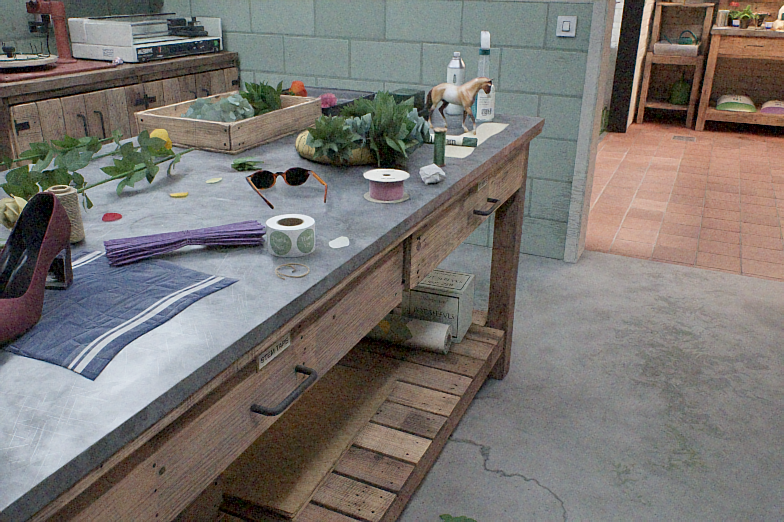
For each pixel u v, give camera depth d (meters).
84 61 3.307
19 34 3.263
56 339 0.811
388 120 1.486
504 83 3.245
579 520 1.789
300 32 3.605
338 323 1.107
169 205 1.286
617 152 5.567
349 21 3.469
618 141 5.936
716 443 2.093
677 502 1.855
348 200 1.328
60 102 2.814
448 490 1.887
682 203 4.324
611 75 6.295
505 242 2.211
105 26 3.211
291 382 1.000
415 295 2.189
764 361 2.546
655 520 1.793
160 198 1.325
